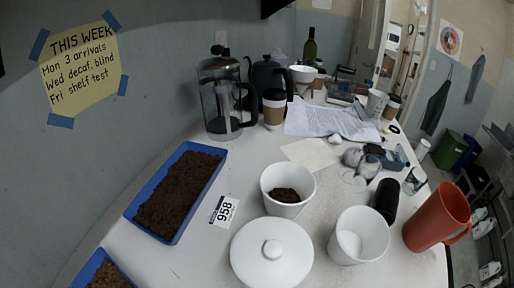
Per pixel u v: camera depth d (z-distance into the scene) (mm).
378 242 172
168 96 373
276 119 438
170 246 214
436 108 1336
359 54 1364
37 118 99
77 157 182
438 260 140
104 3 138
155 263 187
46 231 104
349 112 556
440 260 138
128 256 184
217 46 314
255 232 175
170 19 291
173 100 393
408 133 1745
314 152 392
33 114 91
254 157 380
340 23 1394
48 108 116
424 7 1608
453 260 540
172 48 334
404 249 184
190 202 264
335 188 308
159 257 196
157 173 297
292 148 404
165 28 290
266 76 482
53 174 135
